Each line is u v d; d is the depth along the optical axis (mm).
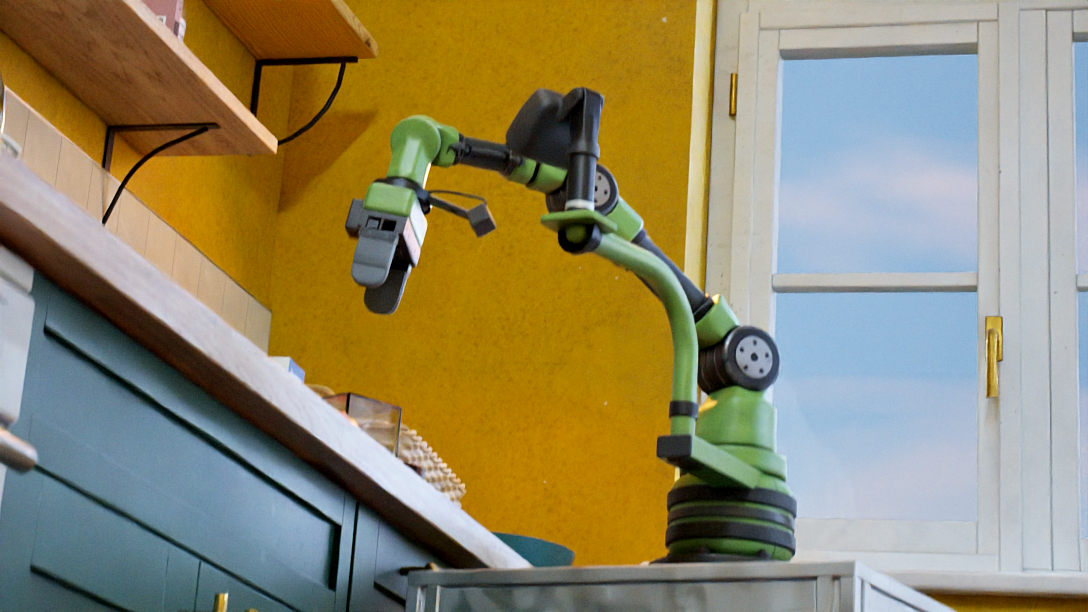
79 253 1897
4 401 1824
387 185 2678
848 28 4038
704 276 3951
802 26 4056
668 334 3773
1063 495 3670
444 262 3928
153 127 3415
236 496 2310
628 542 3671
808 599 2402
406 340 3897
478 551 2882
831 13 4047
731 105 4032
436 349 3876
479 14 4075
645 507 3683
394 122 4047
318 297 3970
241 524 2320
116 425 2065
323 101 4100
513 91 4004
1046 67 3922
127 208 3467
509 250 3902
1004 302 3784
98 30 3108
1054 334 3763
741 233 3951
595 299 3829
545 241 3890
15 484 1871
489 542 2927
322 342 3938
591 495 3714
